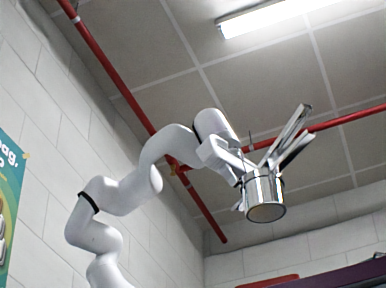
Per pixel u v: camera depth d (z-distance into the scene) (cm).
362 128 308.3
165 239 319.0
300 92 290.8
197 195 338.4
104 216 255.5
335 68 276.7
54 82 247.6
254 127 312.5
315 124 292.3
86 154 256.8
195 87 292.4
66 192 229.6
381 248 314.4
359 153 324.4
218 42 269.6
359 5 246.3
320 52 269.7
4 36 218.1
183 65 281.7
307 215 356.2
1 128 198.1
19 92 217.3
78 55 279.7
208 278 363.9
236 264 360.2
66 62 265.0
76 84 268.4
